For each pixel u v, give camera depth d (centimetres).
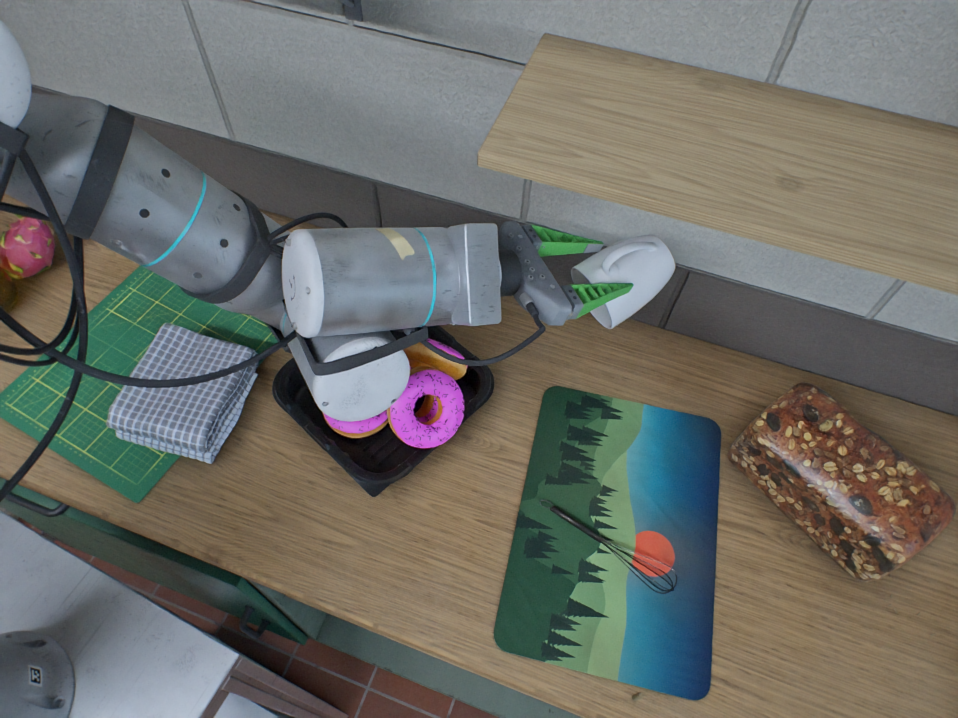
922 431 96.6
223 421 91.0
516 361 101.9
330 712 130.7
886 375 97.2
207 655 75.0
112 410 87.7
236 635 160.0
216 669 74.2
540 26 73.0
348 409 64.9
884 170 61.9
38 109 50.1
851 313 90.2
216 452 91.5
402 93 87.2
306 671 156.0
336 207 111.3
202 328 103.7
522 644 79.6
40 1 97.0
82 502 88.4
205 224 57.9
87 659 74.5
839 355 97.3
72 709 71.8
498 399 98.2
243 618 121.3
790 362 102.3
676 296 99.6
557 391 98.8
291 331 67.4
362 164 100.7
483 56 78.5
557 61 70.2
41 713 68.7
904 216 58.6
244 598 113.6
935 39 60.5
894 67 63.6
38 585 78.8
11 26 103.7
